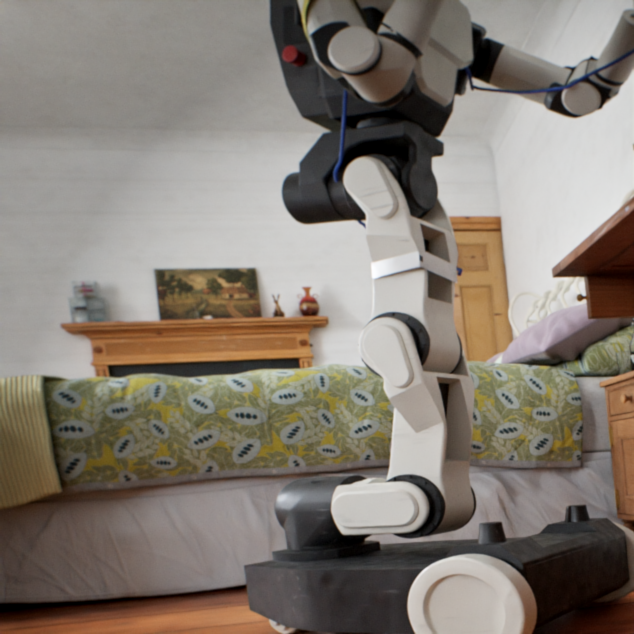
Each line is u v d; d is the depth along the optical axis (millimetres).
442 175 5008
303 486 1689
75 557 2293
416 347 1521
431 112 1543
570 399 2583
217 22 3523
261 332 4740
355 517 1583
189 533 2344
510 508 2585
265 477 2420
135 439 2278
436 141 1577
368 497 1566
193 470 2328
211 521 2384
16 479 2191
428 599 1322
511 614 1252
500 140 4865
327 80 1490
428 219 1635
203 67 3896
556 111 1756
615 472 2519
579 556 1500
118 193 4589
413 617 1325
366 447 2401
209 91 4140
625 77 1694
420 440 1561
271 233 4791
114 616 2067
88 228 4562
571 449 2579
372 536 2473
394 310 1551
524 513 2589
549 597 1381
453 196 5030
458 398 1624
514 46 3907
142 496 2343
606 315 1509
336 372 2459
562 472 2627
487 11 3587
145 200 4623
